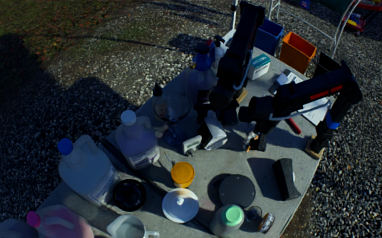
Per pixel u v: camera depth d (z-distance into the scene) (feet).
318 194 4.685
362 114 5.999
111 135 2.919
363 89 6.739
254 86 3.341
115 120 6.060
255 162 2.664
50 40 8.757
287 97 1.888
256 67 3.181
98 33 8.514
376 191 4.406
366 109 6.142
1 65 8.368
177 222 2.300
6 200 4.546
